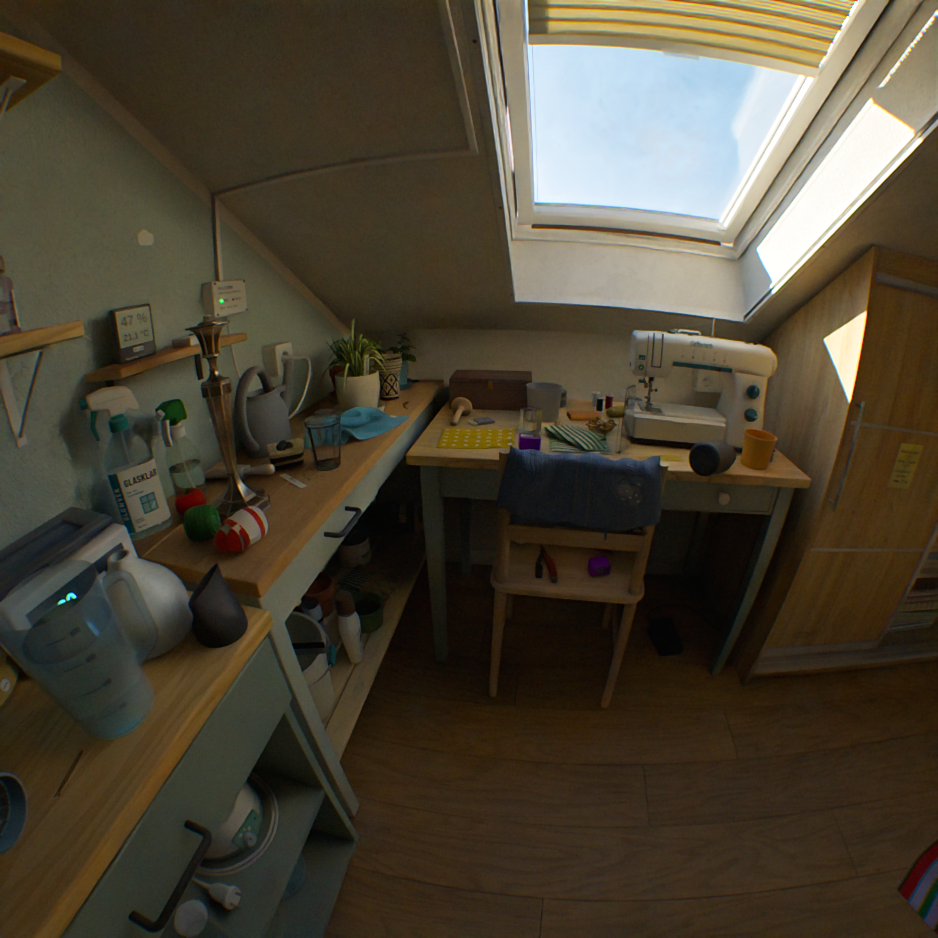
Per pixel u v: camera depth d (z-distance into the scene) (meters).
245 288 0.928
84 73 0.370
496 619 1.126
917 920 0.425
